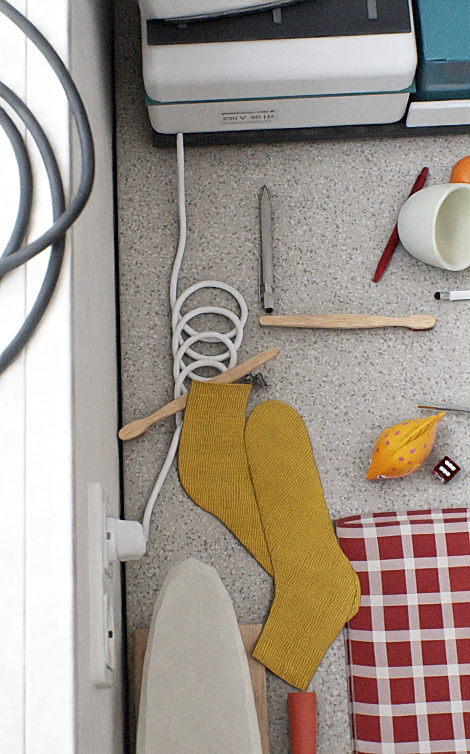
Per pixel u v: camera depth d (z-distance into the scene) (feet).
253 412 3.941
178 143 4.068
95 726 2.993
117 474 3.887
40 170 2.330
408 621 3.731
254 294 4.073
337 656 3.721
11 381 2.206
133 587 3.791
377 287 4.075
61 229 2.238
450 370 3.986
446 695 3.665
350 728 3.655
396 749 3.620
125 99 4.297
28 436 2.176
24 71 2.394
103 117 4.004
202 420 3.882
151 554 3.821
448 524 3.810
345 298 4.065
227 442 3.899
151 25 3.810
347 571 3.760
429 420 3.690
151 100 3.902
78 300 3.070
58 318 2.240
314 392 3.970
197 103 3.917
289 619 3.737
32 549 2.115
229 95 3.882
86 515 3.019
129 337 4.035
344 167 4.207
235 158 4.223
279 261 4.107
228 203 4.173
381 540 3.797
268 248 4.087
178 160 4.067
